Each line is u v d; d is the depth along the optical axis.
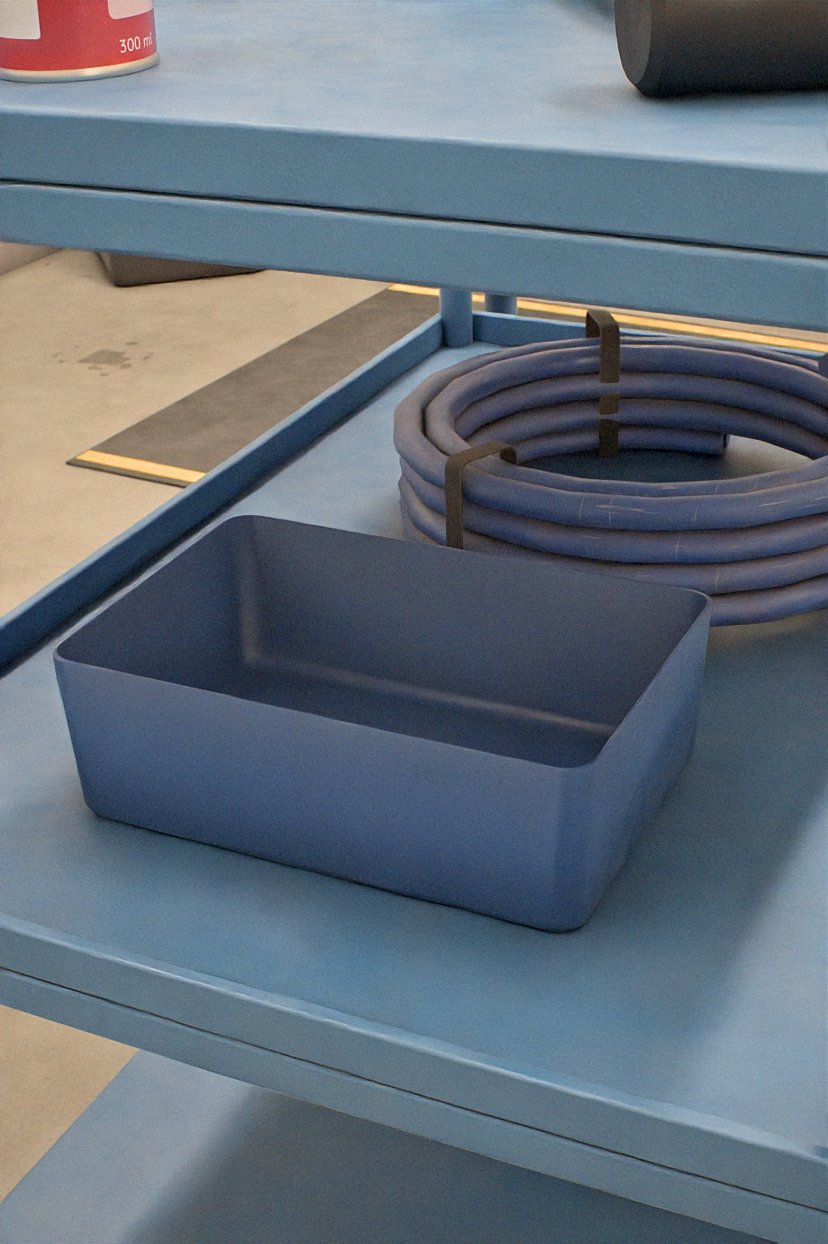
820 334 2.877
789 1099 0.627
